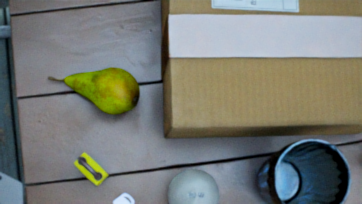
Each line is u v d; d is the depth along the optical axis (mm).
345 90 643
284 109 632
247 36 639
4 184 387
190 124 620
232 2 644
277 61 640
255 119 627
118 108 697
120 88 689
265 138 757
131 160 735
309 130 688
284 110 632
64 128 733
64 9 761
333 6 657
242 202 741
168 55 629
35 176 720
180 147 744
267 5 647
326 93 640
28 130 728
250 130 668
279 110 631
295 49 643
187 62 630
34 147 726
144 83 756
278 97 634
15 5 751
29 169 721
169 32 632
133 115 745
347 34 652
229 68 634
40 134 729
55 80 731
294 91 637
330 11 656
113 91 688
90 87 704
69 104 739
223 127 624
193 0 642
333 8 657
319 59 646
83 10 759
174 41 630
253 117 627
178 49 629
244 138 754
